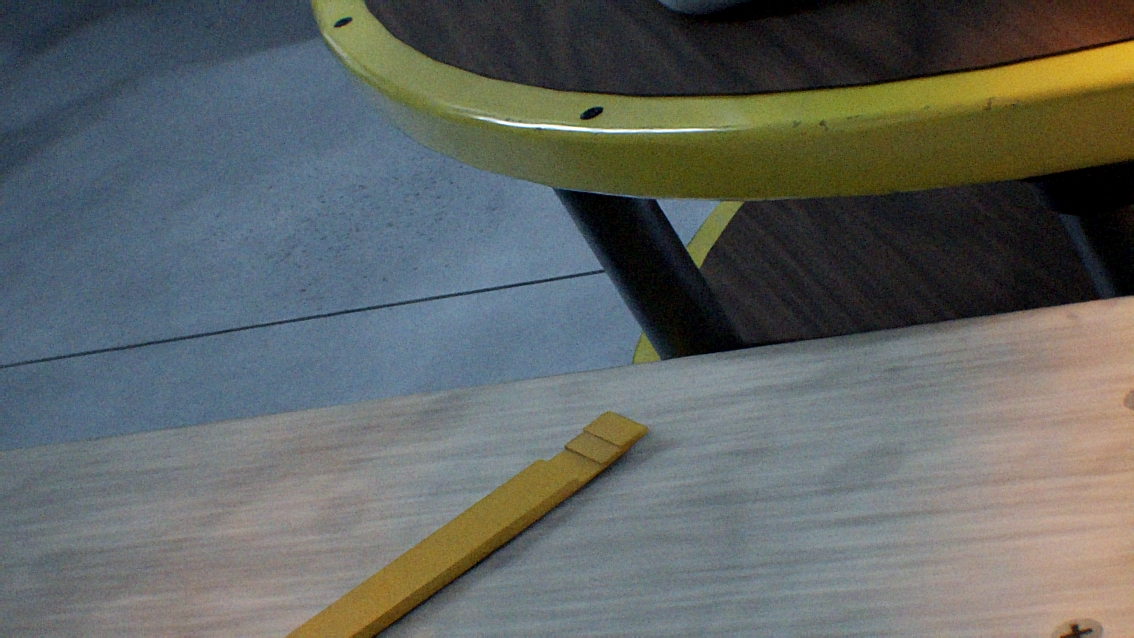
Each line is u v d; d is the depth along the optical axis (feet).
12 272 9.979
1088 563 1.467
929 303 2.916
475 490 1.810
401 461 1.888
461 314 8.126
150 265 9.484
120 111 11.077
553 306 7.921
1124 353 1.633
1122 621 1.413
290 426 2.006
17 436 8.680
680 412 1.789
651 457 1.754
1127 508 1.496
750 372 1.797
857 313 2.961
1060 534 1.501
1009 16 1.827
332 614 1.718
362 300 8.503
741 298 3.100
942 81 1.790
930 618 1.482
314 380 8.145
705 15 2.051
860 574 1.545
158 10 12.080
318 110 10.142
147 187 10.175
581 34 2.121
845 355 1.766
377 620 1.693
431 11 2.311
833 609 1.527
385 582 1.726
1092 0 1.796
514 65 2.122
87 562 1.950
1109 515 1.497
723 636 1.548
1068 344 1.667
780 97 1.873
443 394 1.950
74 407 8.694
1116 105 1.705
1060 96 1.716
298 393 8.112
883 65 1.842
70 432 8.539
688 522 1.668
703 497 1.686
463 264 8.429
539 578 1.682
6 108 11.742
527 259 8.271
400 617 1.709
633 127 1.933
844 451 1.665
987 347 1.702
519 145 2.045
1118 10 1.767
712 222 3.307
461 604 1.693
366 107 9.964
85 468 2.088
